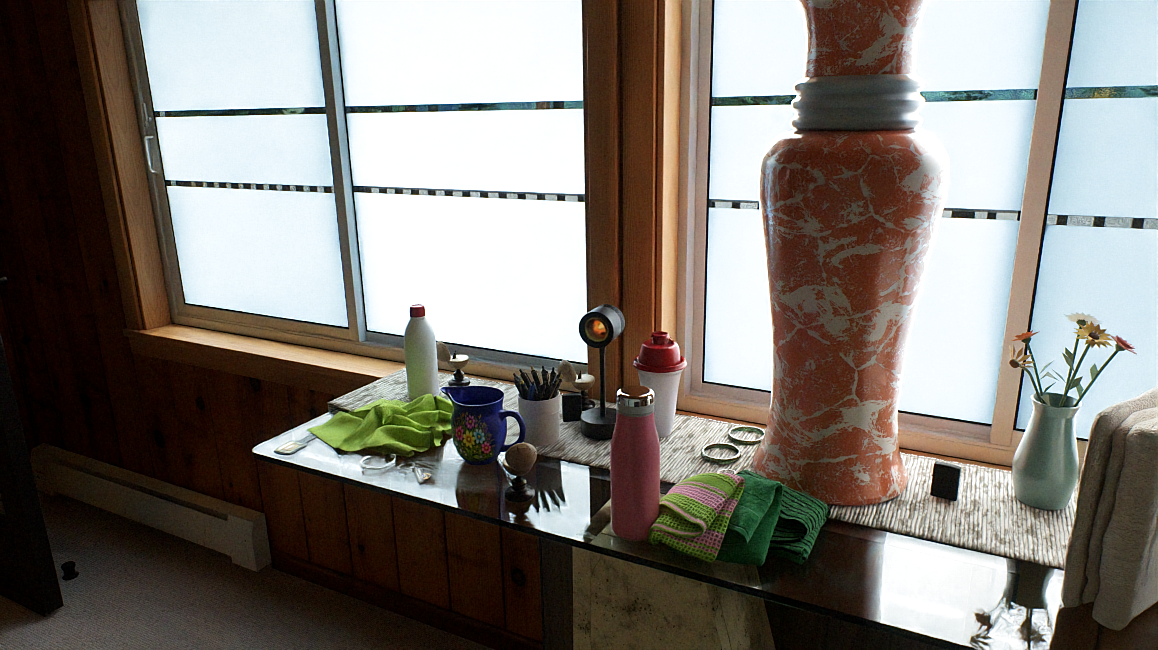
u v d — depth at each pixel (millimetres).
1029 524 1127
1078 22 1210
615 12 1436
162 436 2530
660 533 1077
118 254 2366
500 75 1760
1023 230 1312
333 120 1976
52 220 2517
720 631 1061
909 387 1505
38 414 2886
